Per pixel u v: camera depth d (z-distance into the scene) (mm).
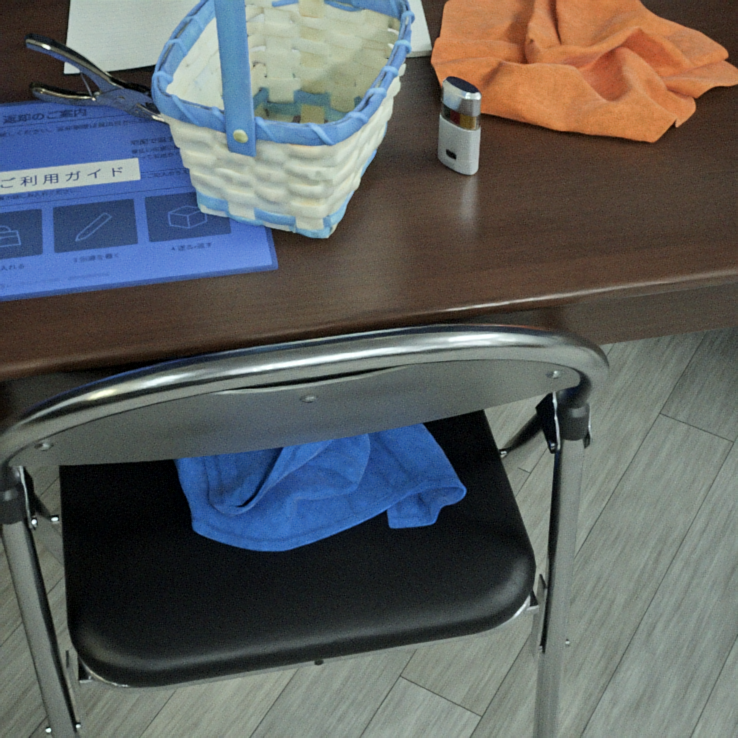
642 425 1849
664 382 1906
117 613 1085
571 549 1129
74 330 928
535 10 1177
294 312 941
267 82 1078
